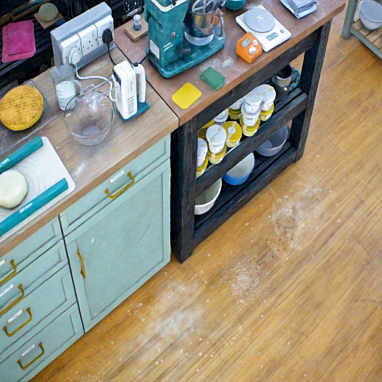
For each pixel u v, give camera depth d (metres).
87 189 1.962
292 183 3.258
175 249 2.900
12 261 1.897
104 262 2.356
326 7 2.629
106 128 2.103
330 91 3.733
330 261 2.962
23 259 1.944
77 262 2.195
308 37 2.682
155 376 2.562
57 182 1.903
